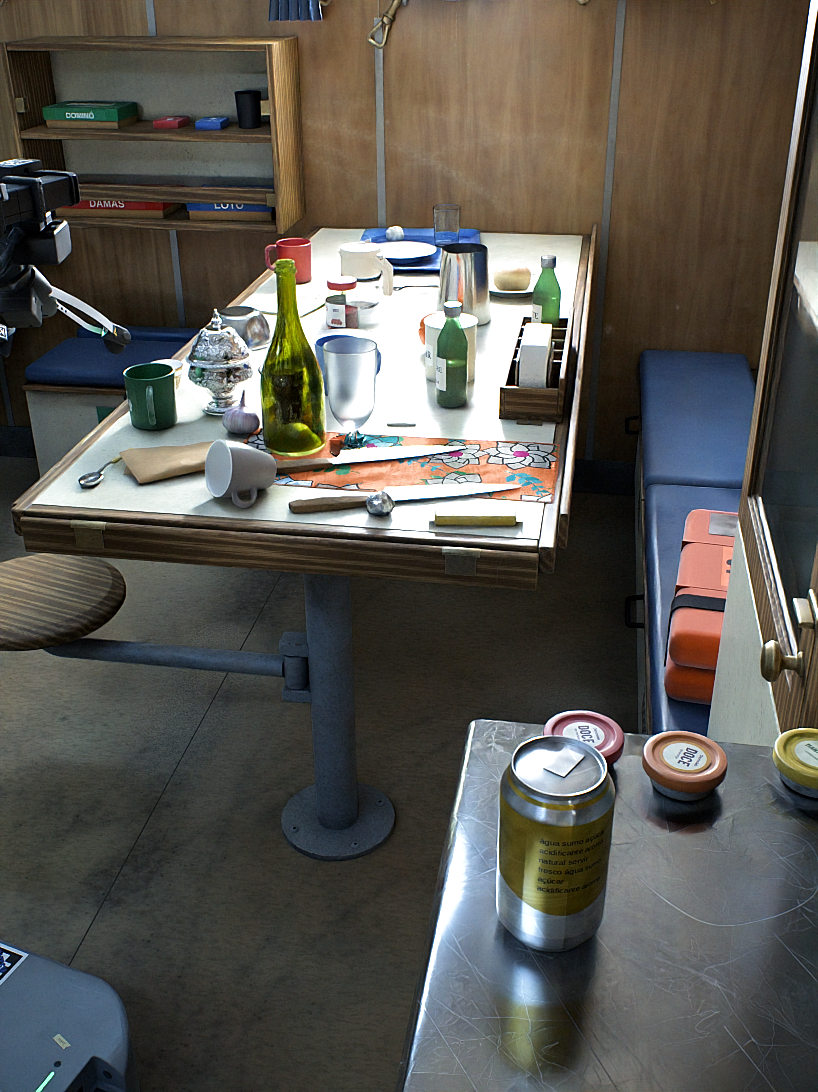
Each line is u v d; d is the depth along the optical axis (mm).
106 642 2012
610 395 3225
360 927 1888
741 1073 613
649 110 2865
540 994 661
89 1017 1542
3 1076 1462
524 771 653
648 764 807
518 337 2068
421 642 2654
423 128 2978
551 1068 617
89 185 2962
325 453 1740
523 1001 656
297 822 2097
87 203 3019
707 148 2883
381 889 1963
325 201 3110
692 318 3086
